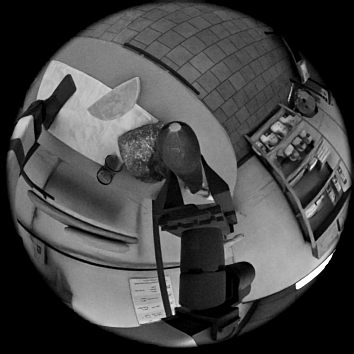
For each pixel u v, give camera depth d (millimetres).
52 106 102
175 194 174
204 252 99
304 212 486
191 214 114
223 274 83
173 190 172
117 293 265
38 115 57
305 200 693
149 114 243
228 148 355
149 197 483
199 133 303
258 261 850
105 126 235
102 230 323
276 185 1121
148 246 627
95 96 170
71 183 471
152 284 432
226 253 985
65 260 195
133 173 269
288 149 908
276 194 1080
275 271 579
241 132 1348
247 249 1060
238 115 1161
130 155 232
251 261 920
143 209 802
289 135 814
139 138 224
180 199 184
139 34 359
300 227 615
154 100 221
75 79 110
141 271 467
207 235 113
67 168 484
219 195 115
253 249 998
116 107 187
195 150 123
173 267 586
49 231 209
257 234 1066
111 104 179
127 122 244
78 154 267
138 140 224
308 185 706
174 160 123
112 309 151
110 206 619
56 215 201
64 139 211
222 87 904
